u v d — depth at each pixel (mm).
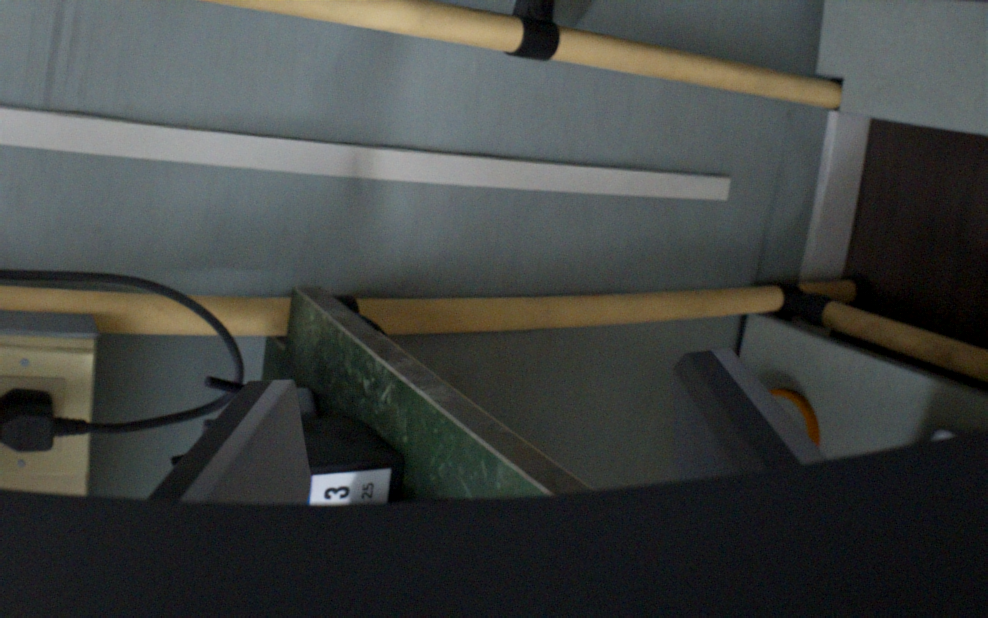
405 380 444
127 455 595
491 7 722
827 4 882
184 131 591
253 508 64
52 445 446
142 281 525
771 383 851
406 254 701
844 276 1002
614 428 842
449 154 705
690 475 111
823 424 785
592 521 59
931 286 895
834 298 930
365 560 56
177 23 594
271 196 640
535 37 653
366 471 419
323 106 655
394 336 702
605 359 824
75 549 58
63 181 562
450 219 720
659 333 859
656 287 850
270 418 113
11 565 55
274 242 644
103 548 58
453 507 63
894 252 946
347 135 667
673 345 872
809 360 815
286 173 644
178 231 606
